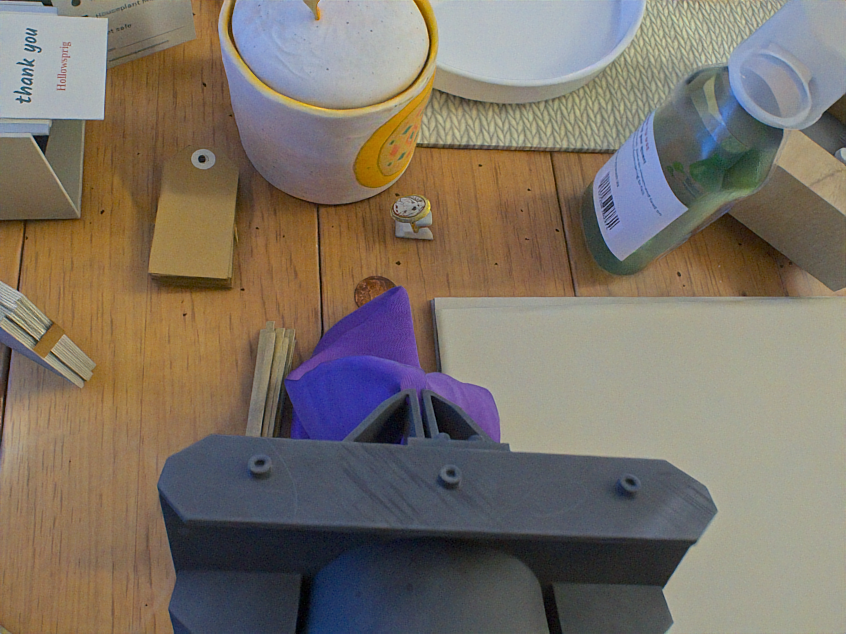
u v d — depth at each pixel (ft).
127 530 0.875
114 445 0.906
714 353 1.140
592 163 1.251
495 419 0.936
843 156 1.193
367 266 1.079
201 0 1.182
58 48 0.831
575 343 1.087
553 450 1.017
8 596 0.821
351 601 0.419
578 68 1.269
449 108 1.202
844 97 1.210
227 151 1.093
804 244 1.166
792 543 1.053
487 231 1.150
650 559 0.470
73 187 0.995
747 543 1.036
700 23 1.426
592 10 1.330
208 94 1.121
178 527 0.427
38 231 0.981
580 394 1.058
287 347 0.952
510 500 0.412
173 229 0.973
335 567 0.450
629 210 1.030
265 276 1.035
